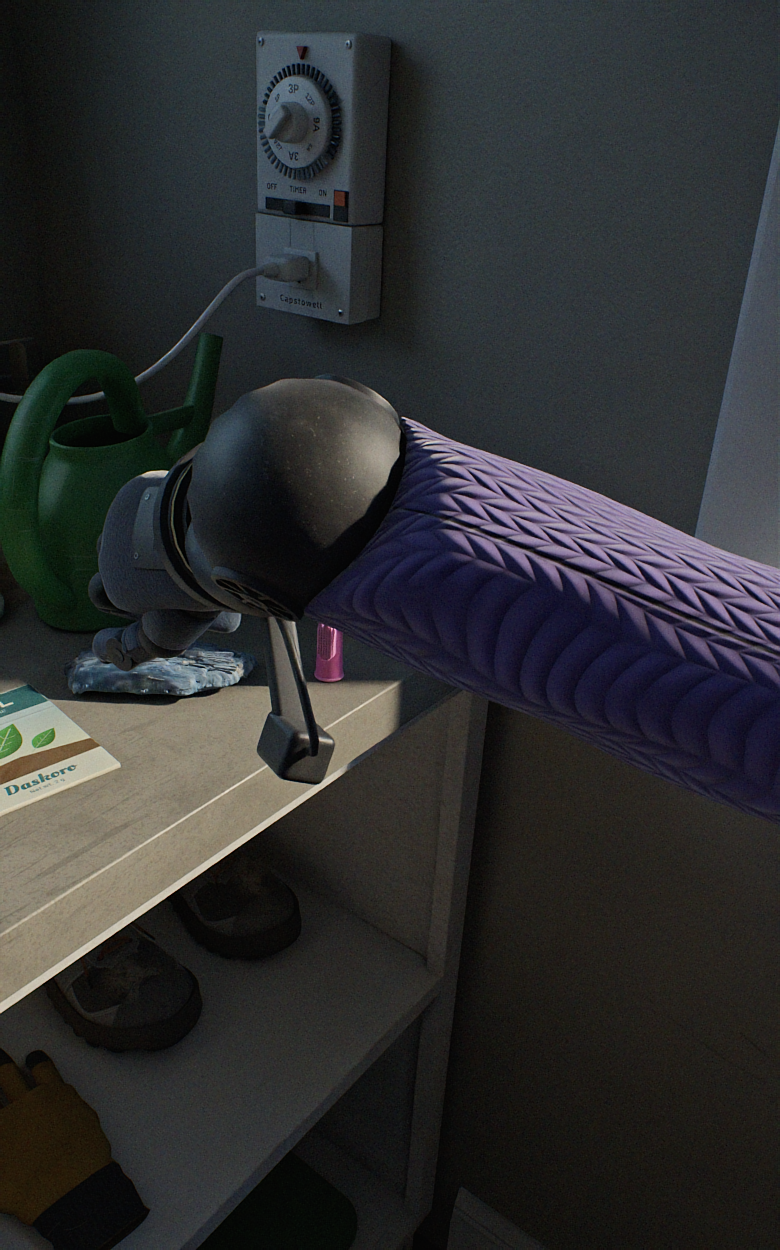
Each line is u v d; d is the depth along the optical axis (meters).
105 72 0.923
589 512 0.277
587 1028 0.973
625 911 0.894
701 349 0.685
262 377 0.936
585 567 0.264
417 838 0.967
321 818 1.045
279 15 0.793
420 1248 1.261
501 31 0.693
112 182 0.966
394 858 0.997
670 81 0.639
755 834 0.789
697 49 0.624
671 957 0.881
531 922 0.969
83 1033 0.900
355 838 1.023
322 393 0.290
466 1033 1.085
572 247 0.715
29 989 0.532
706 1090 0.909
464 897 0.974
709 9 0.612
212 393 0.858
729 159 0.634
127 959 0.921
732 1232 0.950
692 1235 0.984
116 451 0.701
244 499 0.279
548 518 0.272
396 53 0.745
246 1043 0.916
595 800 0.872
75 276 1.044
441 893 0.955
